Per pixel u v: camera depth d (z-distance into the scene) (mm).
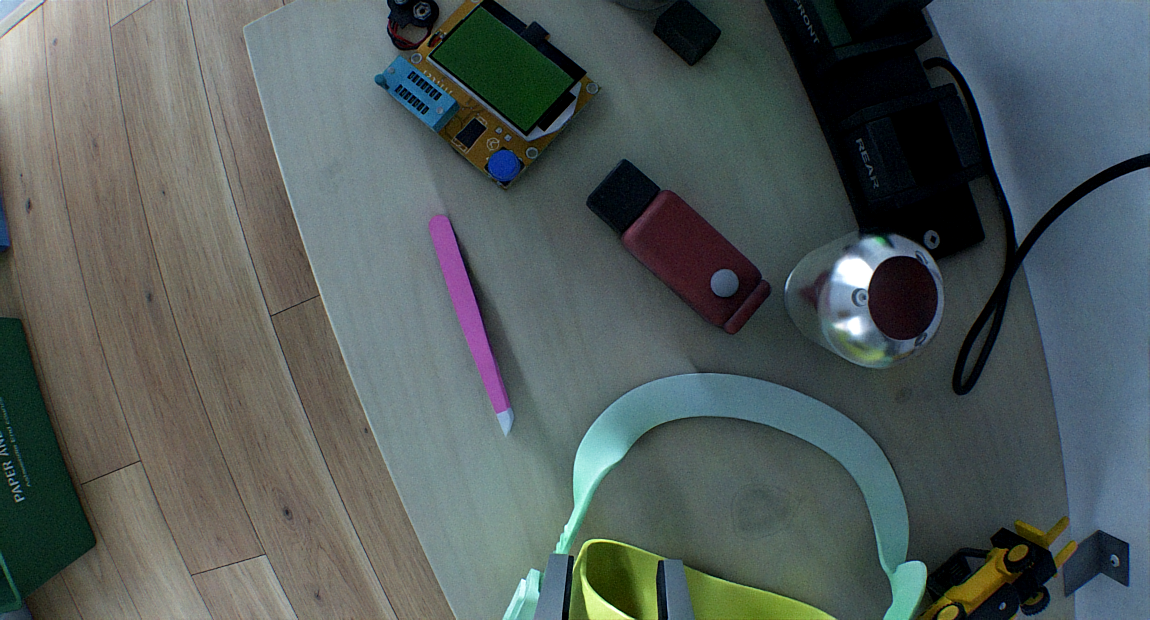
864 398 297
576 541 300
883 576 301
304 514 1192
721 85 290
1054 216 217
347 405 1182
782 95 290
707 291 272
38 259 1167
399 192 292
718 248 271
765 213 293
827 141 288
